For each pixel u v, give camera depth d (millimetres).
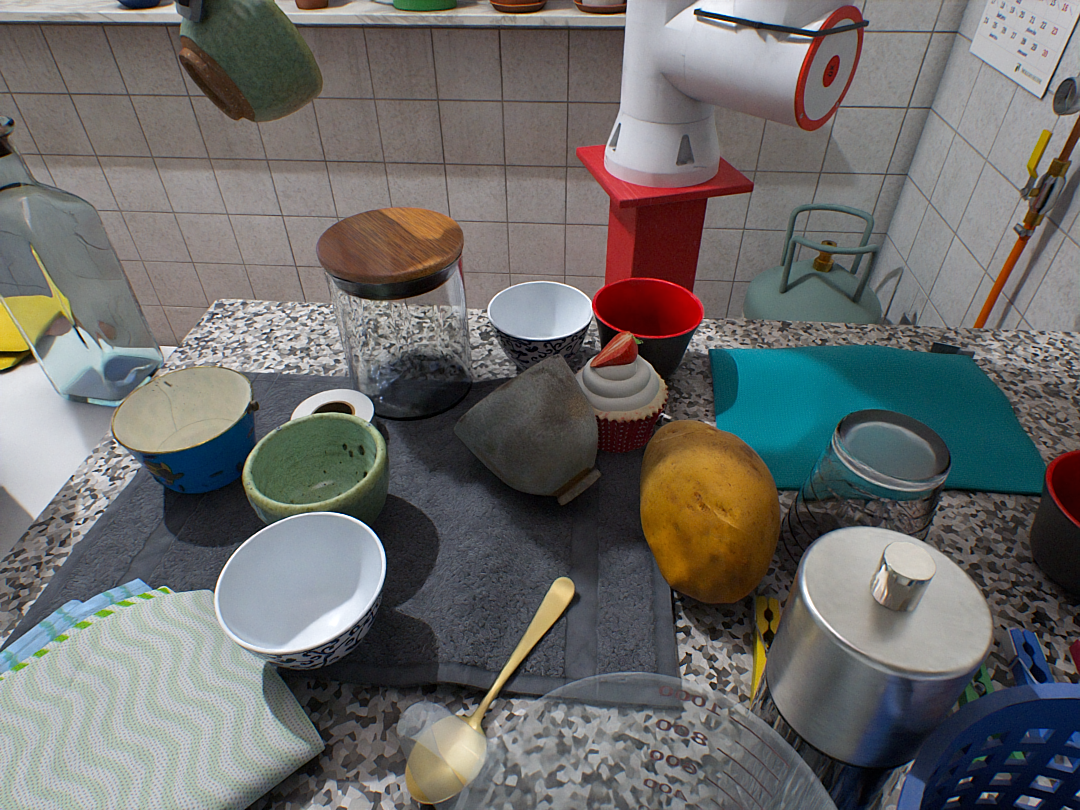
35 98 1657
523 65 1515
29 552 428
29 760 310
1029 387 541
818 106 708
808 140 1567
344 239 462
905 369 526
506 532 420
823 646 204
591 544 424
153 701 330
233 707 329
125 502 454
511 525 426
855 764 223
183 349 591
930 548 223
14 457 563
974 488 457
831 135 1556
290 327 615
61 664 344
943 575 215
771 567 414
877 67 1458
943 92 1448
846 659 198
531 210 1737
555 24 1346
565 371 425
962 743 223
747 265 1785
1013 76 1196
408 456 483
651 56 772
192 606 380
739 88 714
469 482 455
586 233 1765
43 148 1740
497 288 1895
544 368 411
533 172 1672
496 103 1573
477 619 374
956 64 1401
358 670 363
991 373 554
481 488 445
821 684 212
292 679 363
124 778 304
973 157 1320
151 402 465
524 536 424
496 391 401
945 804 261
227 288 1973
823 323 611
